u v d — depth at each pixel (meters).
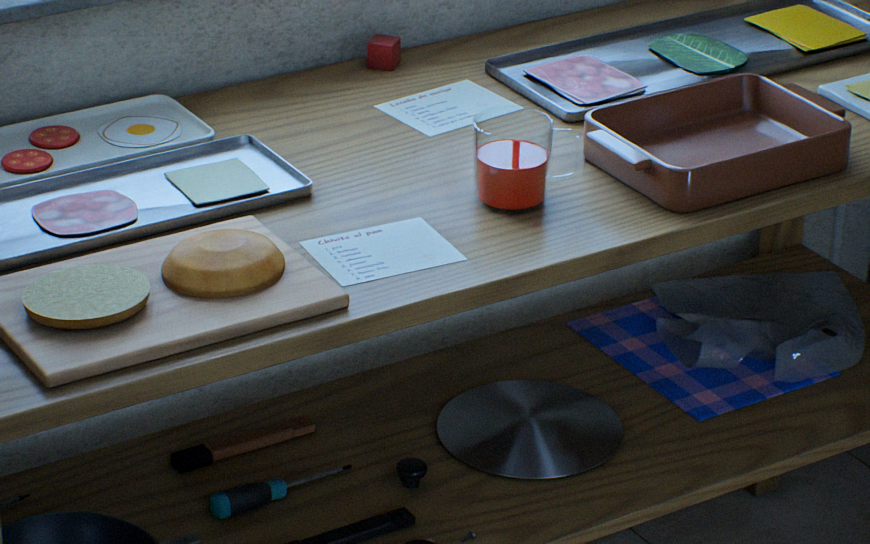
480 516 2.777
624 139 2.617
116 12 2.766
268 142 2.725
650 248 2.523
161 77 2.836
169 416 3.050
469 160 2.691
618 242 2.504
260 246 2.374
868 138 2.772
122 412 3.005
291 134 2.748
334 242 2.488
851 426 2.986
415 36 3.024
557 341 3.175
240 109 2.813
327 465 2.874
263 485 2.780
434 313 2.388
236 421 2.965
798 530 3.563
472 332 3.288
